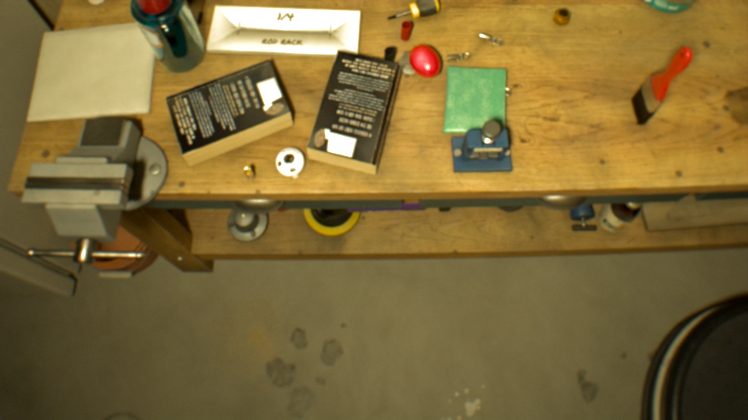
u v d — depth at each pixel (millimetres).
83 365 1567
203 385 1548
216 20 1071
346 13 1079
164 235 1343
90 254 815
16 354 1576
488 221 1539
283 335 1616
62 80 1013
